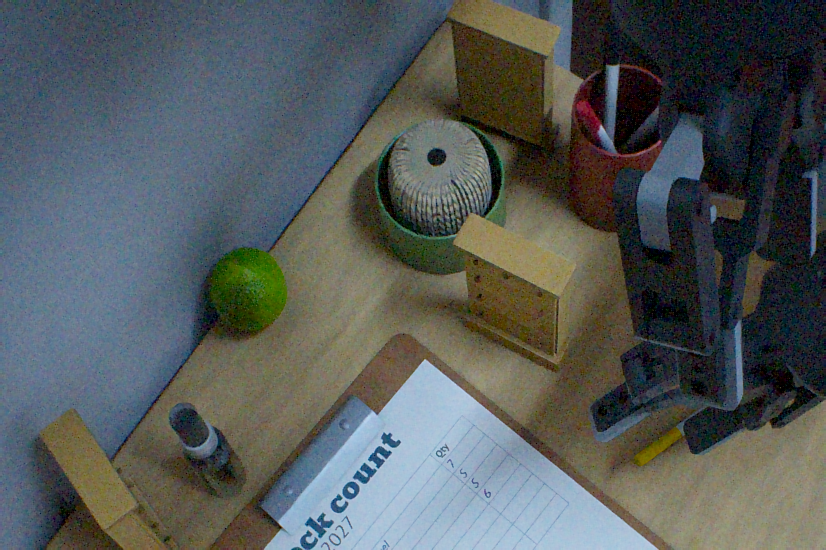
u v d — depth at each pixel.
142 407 0.871
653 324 0.355
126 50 0.662
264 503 0.812
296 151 0.885
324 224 0.898
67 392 0.777
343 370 0.858
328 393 0.852
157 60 0.690
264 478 0.832
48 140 0.642
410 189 0.822
